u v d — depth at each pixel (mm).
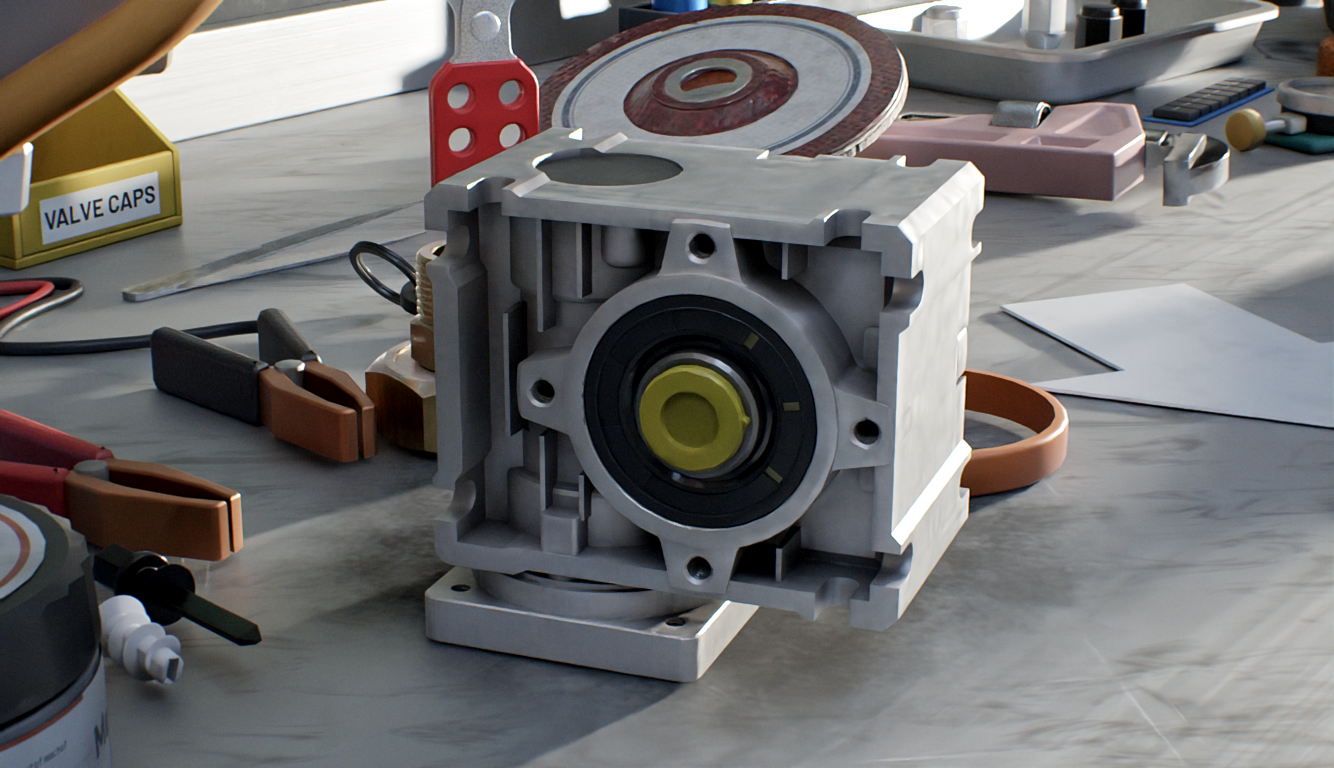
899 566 431
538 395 441
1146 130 845
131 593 471
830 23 889
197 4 292
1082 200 830
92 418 597
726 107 839
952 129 847
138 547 503
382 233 782
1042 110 856
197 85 924
